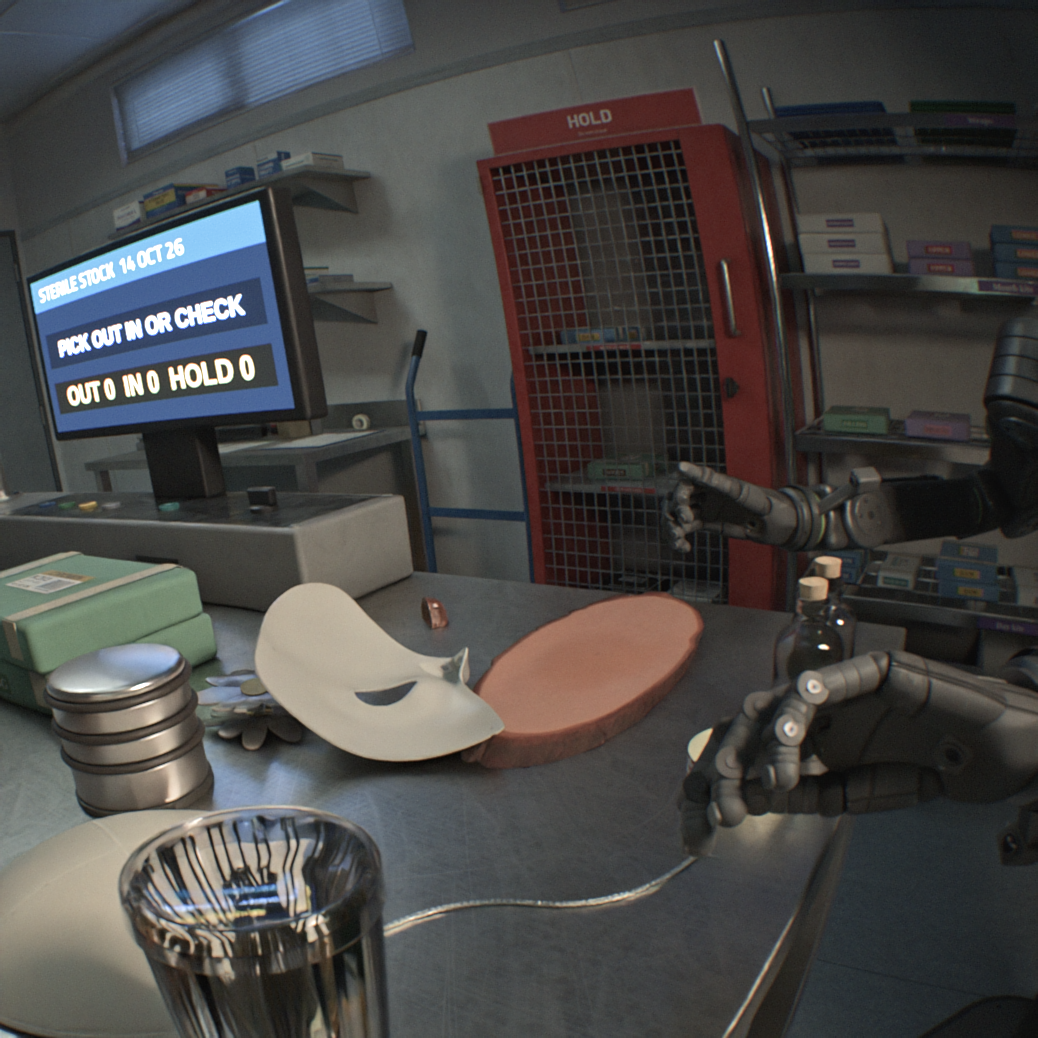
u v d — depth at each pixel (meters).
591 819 0.378
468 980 0.288
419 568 2.763
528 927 0.312
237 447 2.666
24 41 2.561
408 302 2.479
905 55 1.143
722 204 1.347
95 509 0.997
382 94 2.201
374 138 2.302
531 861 0.355
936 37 1.055
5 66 2.781
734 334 1.423
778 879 0.300
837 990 1.106
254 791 0.459
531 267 1.720
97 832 0.367
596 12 1.638
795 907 0.280
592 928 0.302
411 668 0.557
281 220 0.726
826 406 1.712
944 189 1.253
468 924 0.321
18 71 2.874
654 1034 0.239
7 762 0.536
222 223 0.764
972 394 1.413
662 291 1.897
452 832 0.390
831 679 0.217
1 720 0.609
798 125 1.150
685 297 1.859
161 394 0.919
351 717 0.509
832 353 1.648
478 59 1.937
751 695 0.238
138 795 0.440
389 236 2.425
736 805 0.219
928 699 0.208
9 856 0.421
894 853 1.397
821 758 0.258
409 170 2.273
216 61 2.598
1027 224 1.131
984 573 1.275
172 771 0.444
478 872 0.355
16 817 0.462
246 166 2.690
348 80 2.261
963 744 0.210
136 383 0.943
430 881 0.355
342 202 2.405
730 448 1.553
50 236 3.623
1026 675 0.206
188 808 0.450
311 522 0.731
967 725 0.203
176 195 2.636
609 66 1.703
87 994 0.288
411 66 2.094
